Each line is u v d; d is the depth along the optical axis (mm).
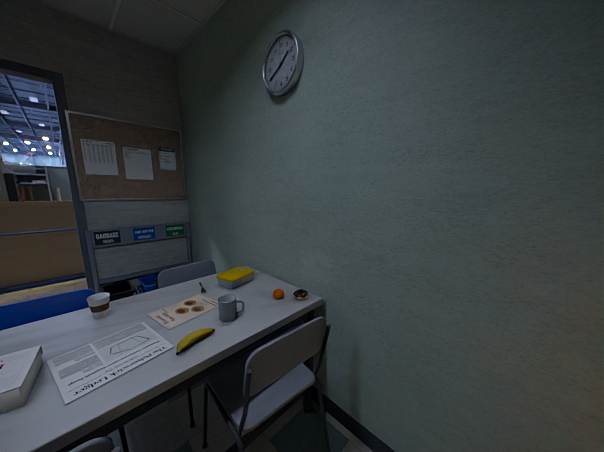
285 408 1225
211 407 1405
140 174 2169
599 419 633
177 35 1957
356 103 1011
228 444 1205
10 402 605
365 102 982
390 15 871
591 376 633
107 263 2102
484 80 710
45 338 895
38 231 2964
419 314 937
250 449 1183
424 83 822
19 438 542
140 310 1106
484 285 774
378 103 944
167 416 1346
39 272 3090
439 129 808
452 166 795
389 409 1090
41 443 533
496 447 809
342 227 1146
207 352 833
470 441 864
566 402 674
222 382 1052
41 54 1661
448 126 788
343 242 1153
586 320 627
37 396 650
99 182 1971
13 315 1038
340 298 1211
